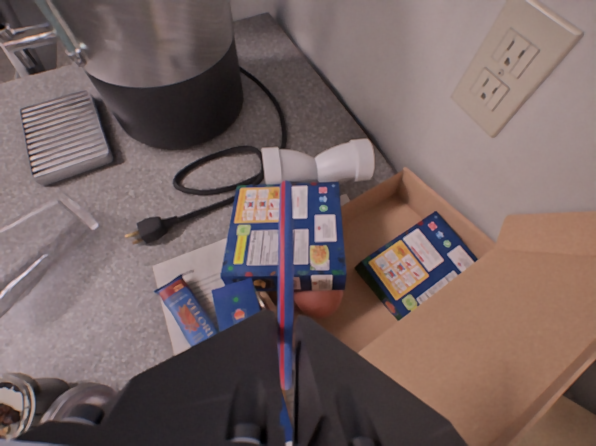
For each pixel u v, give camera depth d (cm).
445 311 30.1
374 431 6.4
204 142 50.5
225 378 6.9
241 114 54.6
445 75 36.1
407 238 39.4
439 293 33.4
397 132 48.0
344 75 54.7
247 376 7.2
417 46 38.0
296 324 11.4
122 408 5.5
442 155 41.6
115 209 45.4
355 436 6.6
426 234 39.8
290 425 23.2
